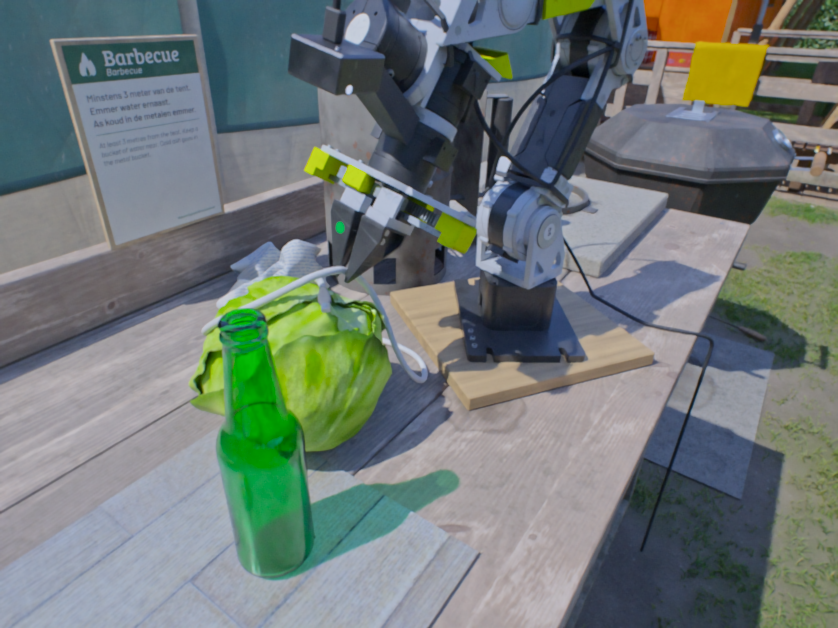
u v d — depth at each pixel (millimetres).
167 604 364
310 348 413
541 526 430
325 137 688
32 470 467
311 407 417
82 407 537
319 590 375
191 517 424
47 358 606
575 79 556
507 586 385
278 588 375
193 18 935
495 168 567
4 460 476
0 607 361
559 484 467
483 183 1109
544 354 589
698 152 1448
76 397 550
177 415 530
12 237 788
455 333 638
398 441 506
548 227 568
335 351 424
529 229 562
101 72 574
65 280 612
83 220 868
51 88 783
